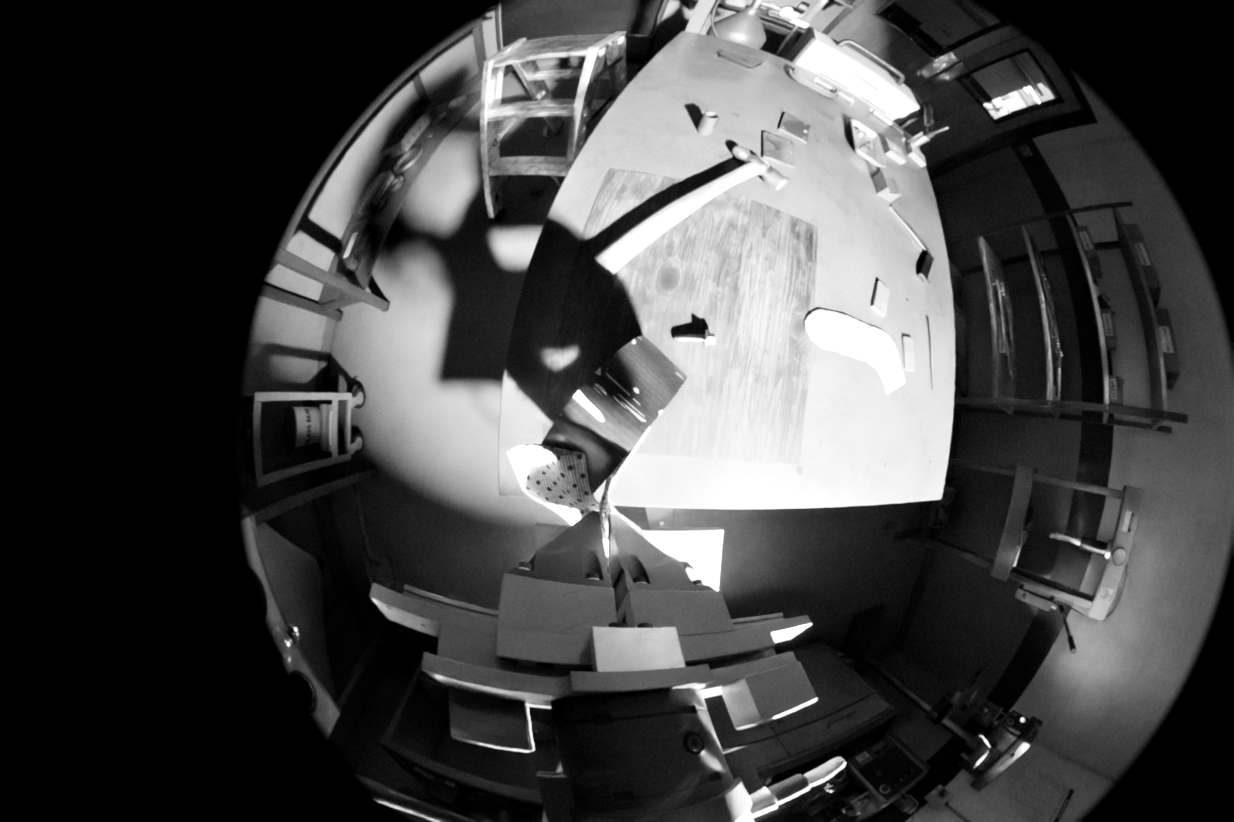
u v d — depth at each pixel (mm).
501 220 741
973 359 1703
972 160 1049
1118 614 421
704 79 245
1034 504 1214
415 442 734
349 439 458
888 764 678
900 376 454
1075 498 931
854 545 1646
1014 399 1127
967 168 1173
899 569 1888
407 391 689
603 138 228
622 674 63
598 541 123
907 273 451
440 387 769
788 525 1441
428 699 577
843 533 1595
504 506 941
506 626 60
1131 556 459
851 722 903
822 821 543
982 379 1640
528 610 70
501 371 883
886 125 414
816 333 380
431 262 625
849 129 371
